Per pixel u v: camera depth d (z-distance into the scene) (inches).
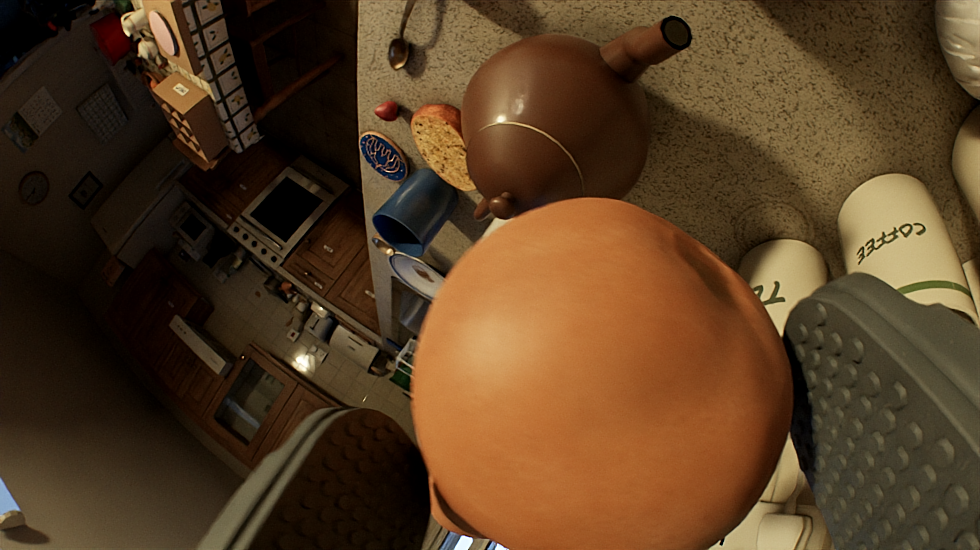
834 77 5.24
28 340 29.69
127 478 34.26
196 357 73.61
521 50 7.05
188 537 35.38
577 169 7.22
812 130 6.69
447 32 10.11
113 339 71.43
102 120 54.99
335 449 2.04
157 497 37.73
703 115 8.49
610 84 6.72
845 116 5.72
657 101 8.95
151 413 62.57
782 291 8.85
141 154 80.01
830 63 5.06
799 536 6.00
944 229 3.97
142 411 59.04
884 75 4.17
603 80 6.68
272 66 67.69
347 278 86.42
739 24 5.88
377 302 46.32
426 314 51.05
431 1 9.25
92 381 46.41
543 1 7.97
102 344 64.21
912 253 4.39
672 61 7.72
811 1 4.27
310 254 85.45
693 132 9.11
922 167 4.74
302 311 91.28
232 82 35.37
